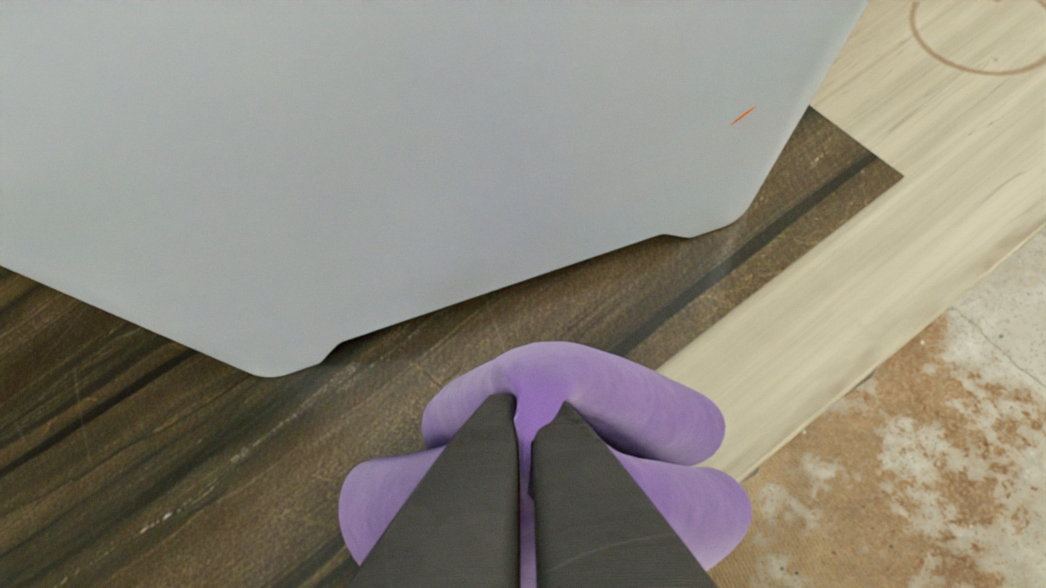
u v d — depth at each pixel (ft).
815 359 0.800
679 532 0.467
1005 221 0.846
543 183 0.626
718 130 0.638
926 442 3.460
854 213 0.871
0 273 1.023
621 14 0.450
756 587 3.270
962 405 3.517
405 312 0.806
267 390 0.873
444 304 0.822
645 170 0.666
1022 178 0.869
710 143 0.657
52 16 0.325
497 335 0.863
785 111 0.646
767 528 3.381
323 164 0.496
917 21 1.008
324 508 0.793
